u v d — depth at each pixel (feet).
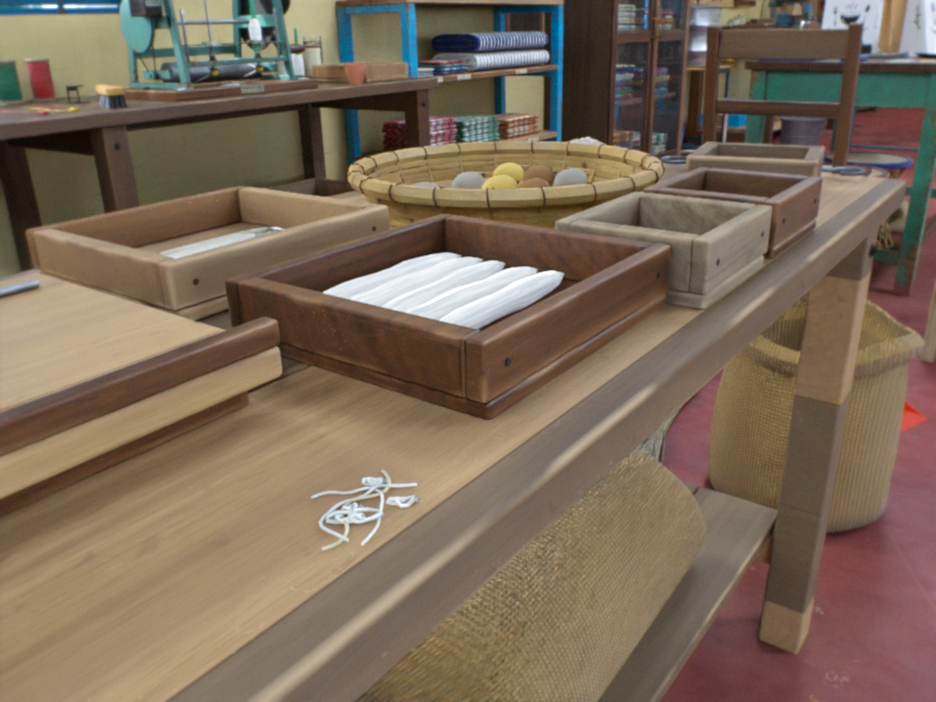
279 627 0.880
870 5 10.107
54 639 0.870
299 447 1.264
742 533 3.772
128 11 6.681
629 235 1.850
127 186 6.054
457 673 2.412
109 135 5.856
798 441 3.561
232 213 2.586
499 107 12.887
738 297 1.892
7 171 6.935
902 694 3.664
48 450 1.060
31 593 0.943
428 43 11.387
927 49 9.306
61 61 7.406
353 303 1.458
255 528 1.059
